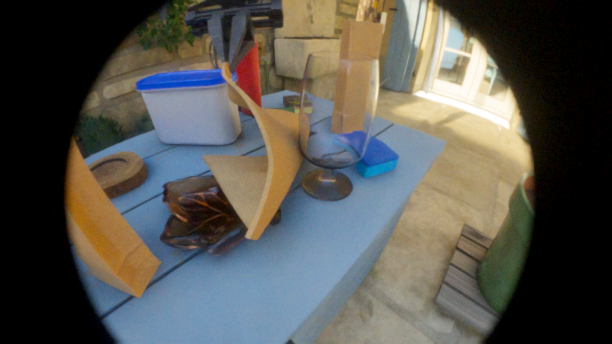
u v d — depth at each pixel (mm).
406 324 611
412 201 1048
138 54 1047
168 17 976
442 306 582
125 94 1119
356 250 218
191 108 330
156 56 1132
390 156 314
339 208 265
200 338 151
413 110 2148
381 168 315
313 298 180
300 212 259
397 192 291
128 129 1219
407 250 825
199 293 180
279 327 161
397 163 349
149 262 185
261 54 1674
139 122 1184
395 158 316
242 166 278
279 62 1723
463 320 544
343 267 203
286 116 346
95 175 287
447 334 580
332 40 1671
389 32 2466
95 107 1011
